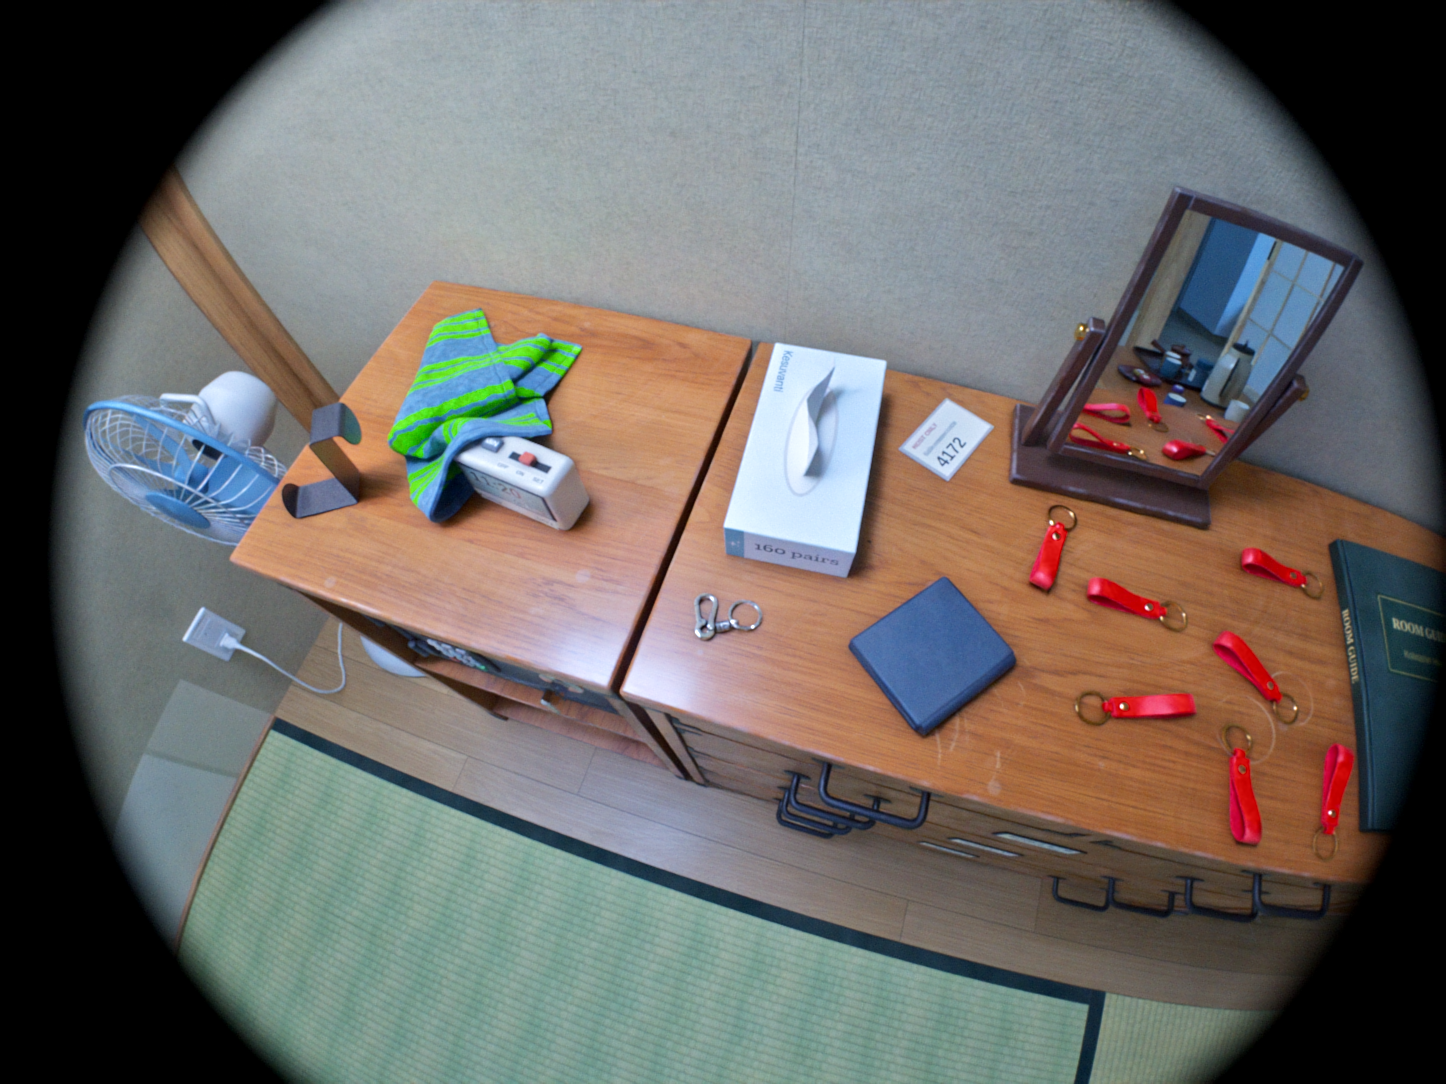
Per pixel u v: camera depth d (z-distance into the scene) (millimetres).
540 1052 970
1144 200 443
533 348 650
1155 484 586
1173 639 526
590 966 1038
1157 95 372
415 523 581
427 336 698
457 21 458
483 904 1081
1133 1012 985
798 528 518
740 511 526
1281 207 401
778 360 606
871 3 383
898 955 1046
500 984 1019
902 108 444
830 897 1093
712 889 1100
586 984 1024
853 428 567
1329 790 451
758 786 930
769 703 502
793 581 553
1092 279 519
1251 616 535
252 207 721
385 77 519
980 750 485
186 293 823
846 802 549
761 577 554
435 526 579
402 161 609
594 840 1137
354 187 657
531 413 612
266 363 1007
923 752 484
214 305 872
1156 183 428
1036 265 526
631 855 1126
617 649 523
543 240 665
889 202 518
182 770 1015
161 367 821
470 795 1171
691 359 676
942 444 620
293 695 1256
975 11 368
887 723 495
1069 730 491
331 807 1153
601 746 1133
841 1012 1005
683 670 515
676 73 466
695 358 677
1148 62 355
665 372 667
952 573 556
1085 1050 960
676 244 623
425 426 589
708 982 1028
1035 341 598
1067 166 442
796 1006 1010
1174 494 580
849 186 516
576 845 1133
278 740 1211
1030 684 509
